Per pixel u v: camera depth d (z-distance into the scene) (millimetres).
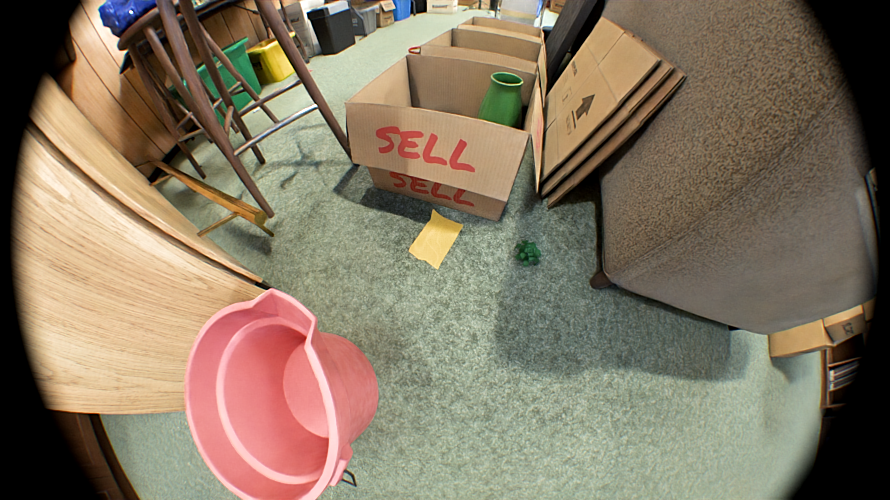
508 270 537
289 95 1025
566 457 322
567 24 718
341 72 1120
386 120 400
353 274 530
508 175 404
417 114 374
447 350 452
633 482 253
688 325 437
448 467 329
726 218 151
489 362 439
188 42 595
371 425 370
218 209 634
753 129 92
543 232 586
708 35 118
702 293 257
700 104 171
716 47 112
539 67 535
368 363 413
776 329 197
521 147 358
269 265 535
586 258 550
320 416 364
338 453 167
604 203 472
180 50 172
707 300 271
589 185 673
